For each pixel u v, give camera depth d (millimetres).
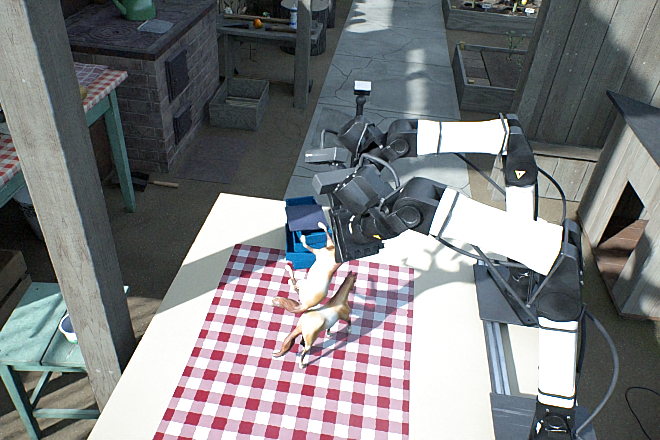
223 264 1396
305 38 3666
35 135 896
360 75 4573
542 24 2569
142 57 2731
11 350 1543
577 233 775
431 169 3387
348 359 1175
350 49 5082
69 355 1543
